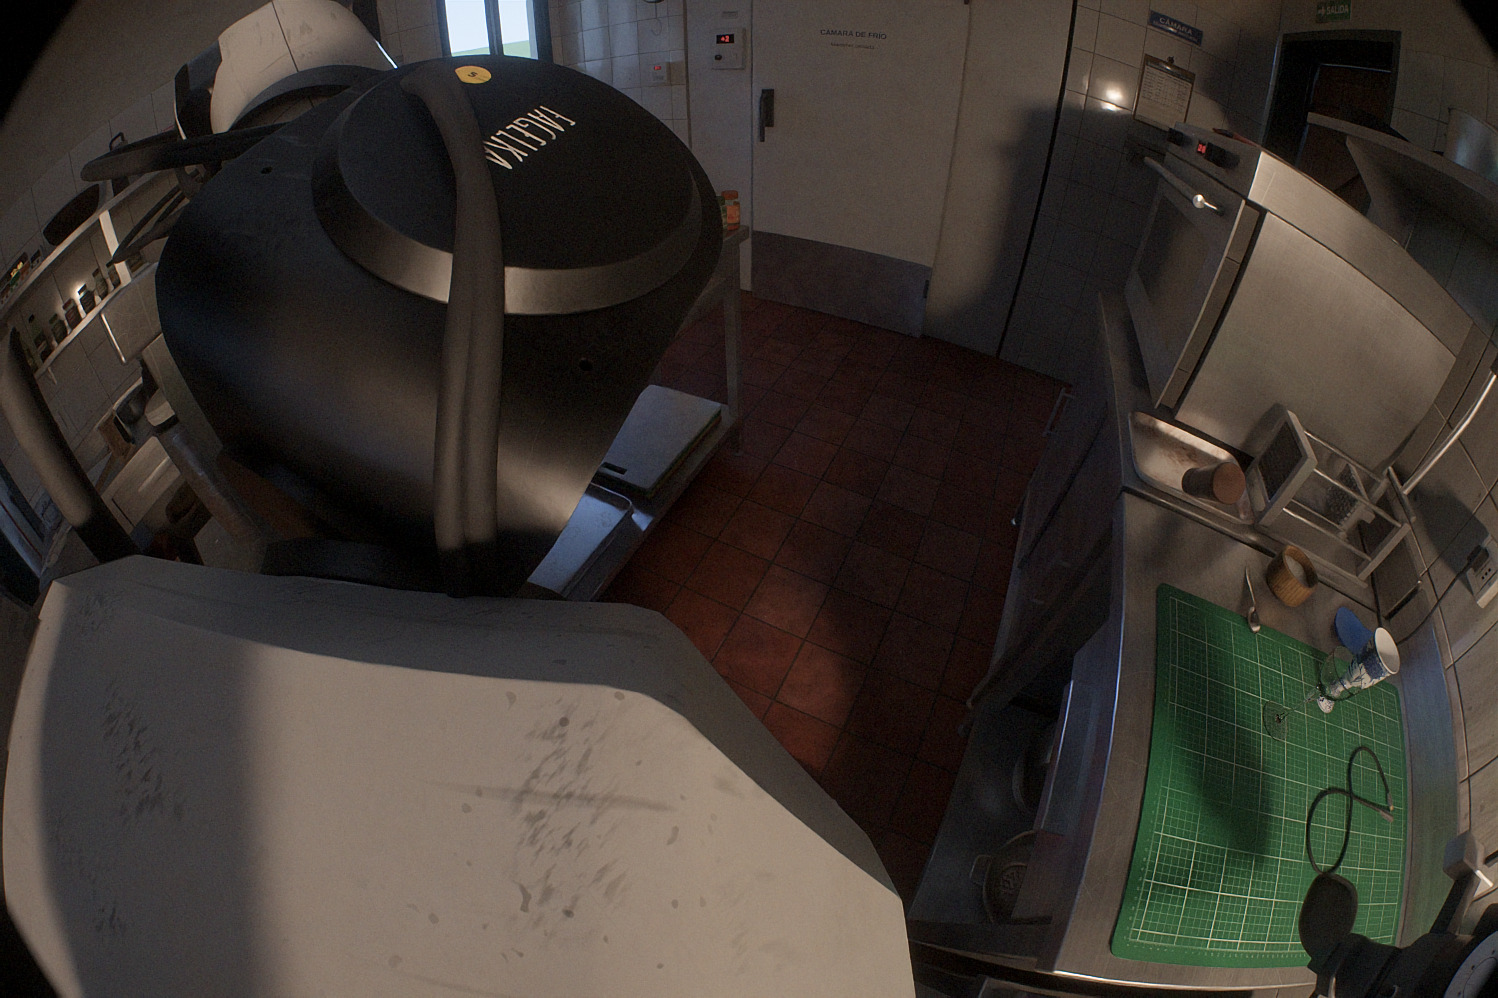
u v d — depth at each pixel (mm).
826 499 1862
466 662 53
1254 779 364
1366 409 480
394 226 58
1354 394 485
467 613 69
